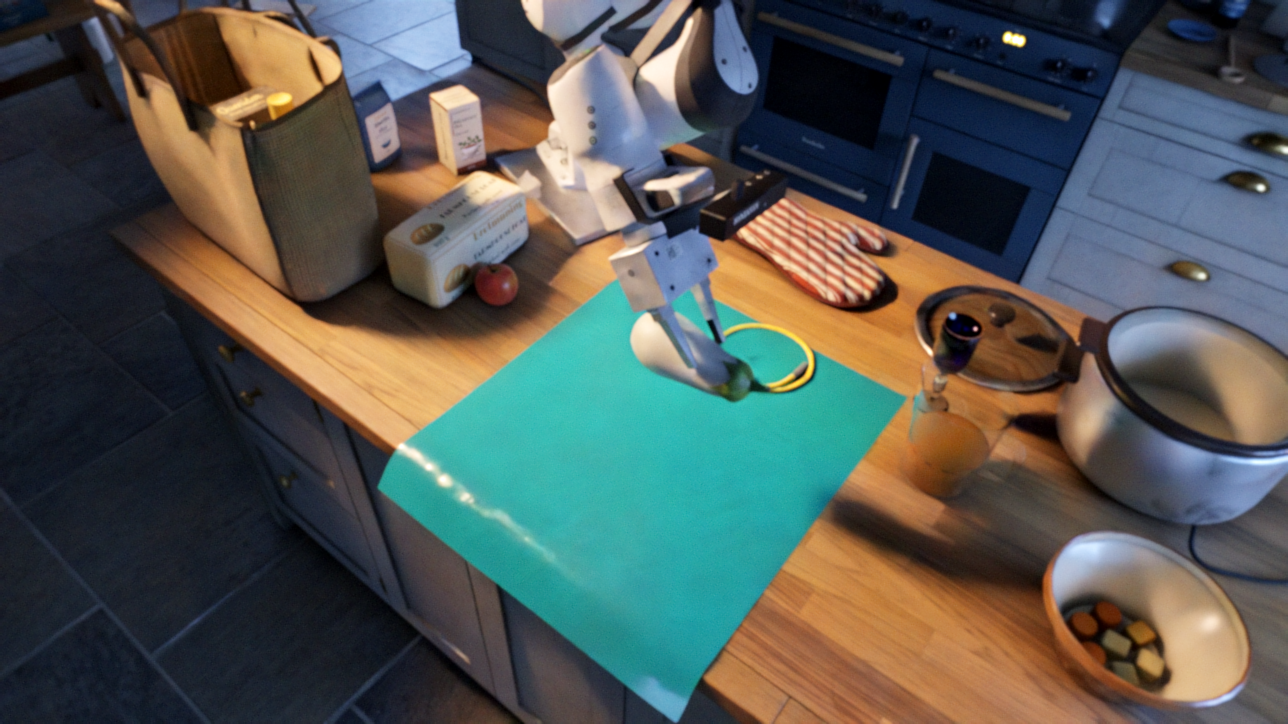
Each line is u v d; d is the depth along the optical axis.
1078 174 2.343
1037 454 1.134
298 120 1.097
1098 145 2.267
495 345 1.249
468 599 1.390
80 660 1.802
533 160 1.591
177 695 1.756
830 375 1.227
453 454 1.094
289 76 1.290
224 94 1.417
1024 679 0.905
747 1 2.693
